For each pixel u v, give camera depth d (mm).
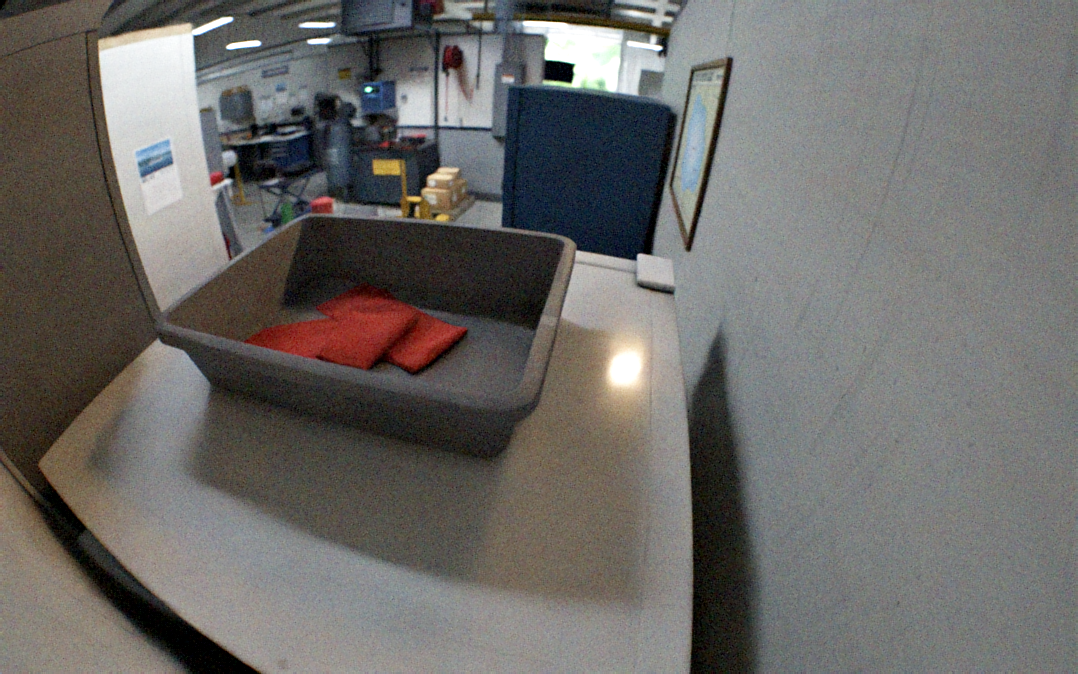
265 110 6399
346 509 278
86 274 293
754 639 295
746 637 311
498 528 284
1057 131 71
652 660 212
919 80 174
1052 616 53
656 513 303
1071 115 59
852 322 277
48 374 249
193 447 291
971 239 147
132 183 1428
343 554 249
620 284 593
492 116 4879
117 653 97
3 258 164
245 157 6758
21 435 204
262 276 437
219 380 339
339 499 284
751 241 553
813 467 297
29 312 213
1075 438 70
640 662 211
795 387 362
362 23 3789
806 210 378
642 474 333
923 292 192
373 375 269
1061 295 84
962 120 141
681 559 272
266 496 272
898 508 182
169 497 246
